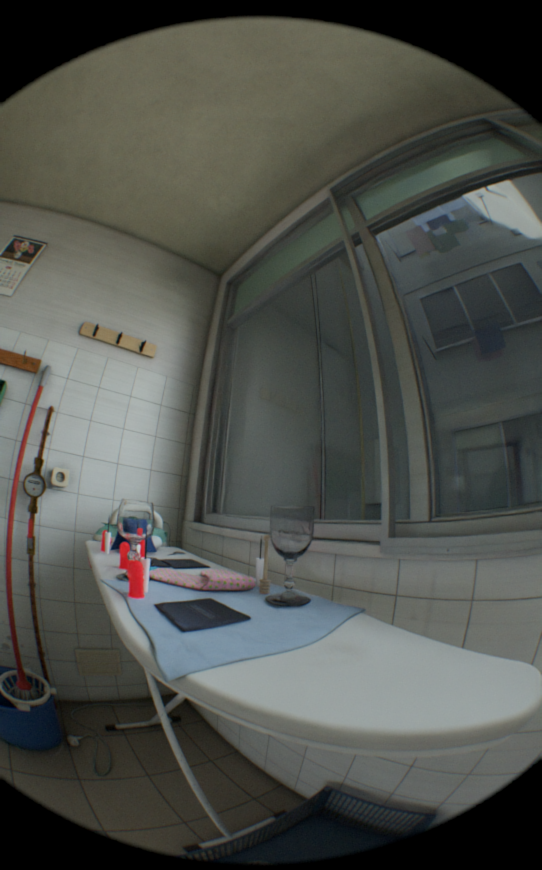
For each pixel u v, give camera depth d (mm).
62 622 689
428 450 479
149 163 706
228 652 207
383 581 430
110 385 1026
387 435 478
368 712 105
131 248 1145
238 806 208
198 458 1150
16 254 690
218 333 1326
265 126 558
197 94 361
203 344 1377
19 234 687
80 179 673
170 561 609
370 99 320
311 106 427
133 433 1067
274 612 335
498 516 328
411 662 161
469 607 286
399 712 96
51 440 831
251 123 543
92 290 994
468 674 110
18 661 386
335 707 118
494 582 268
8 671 357
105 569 434
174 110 430
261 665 187
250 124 548
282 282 1010
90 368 972
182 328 1305
